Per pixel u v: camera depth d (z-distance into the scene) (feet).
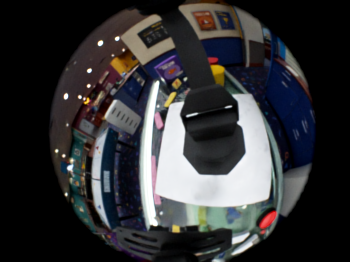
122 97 7.400
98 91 16.342
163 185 0.834
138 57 4.333
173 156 0.944
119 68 14.362
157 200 0.799
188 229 0.220
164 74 1.586
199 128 0.449
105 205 1.689
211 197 0.607
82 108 10.764
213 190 0.633
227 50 4.160
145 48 3.817
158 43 3.700
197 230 0.209
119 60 12.855
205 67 0.312
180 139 1.001
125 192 4.426
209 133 0.495
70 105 3.633
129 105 8.679
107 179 2.640
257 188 0.445
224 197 0.559
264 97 3.321
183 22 0.171
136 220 3.080
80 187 7.626
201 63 0.305
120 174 5.357
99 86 15.863
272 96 2.392
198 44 0.251
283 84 1.214
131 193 4.216
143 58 4.549
